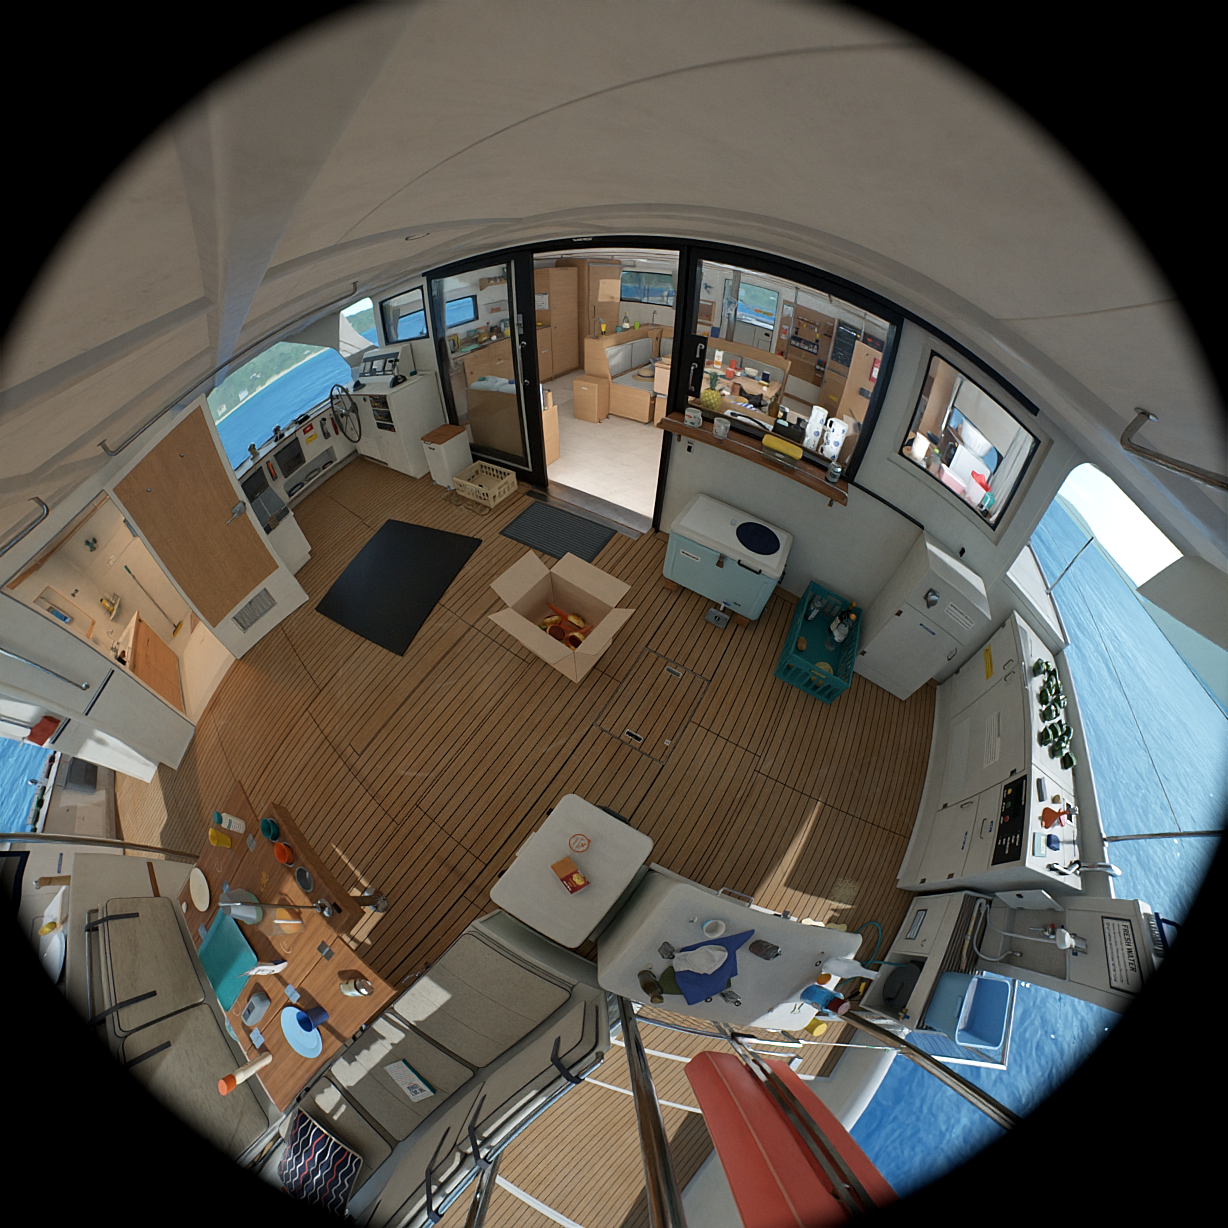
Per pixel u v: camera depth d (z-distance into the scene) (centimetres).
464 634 205.5
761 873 128.0
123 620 99.1
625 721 177.4
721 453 188.0
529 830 144.2
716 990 56.2
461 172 19.5
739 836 140.7
